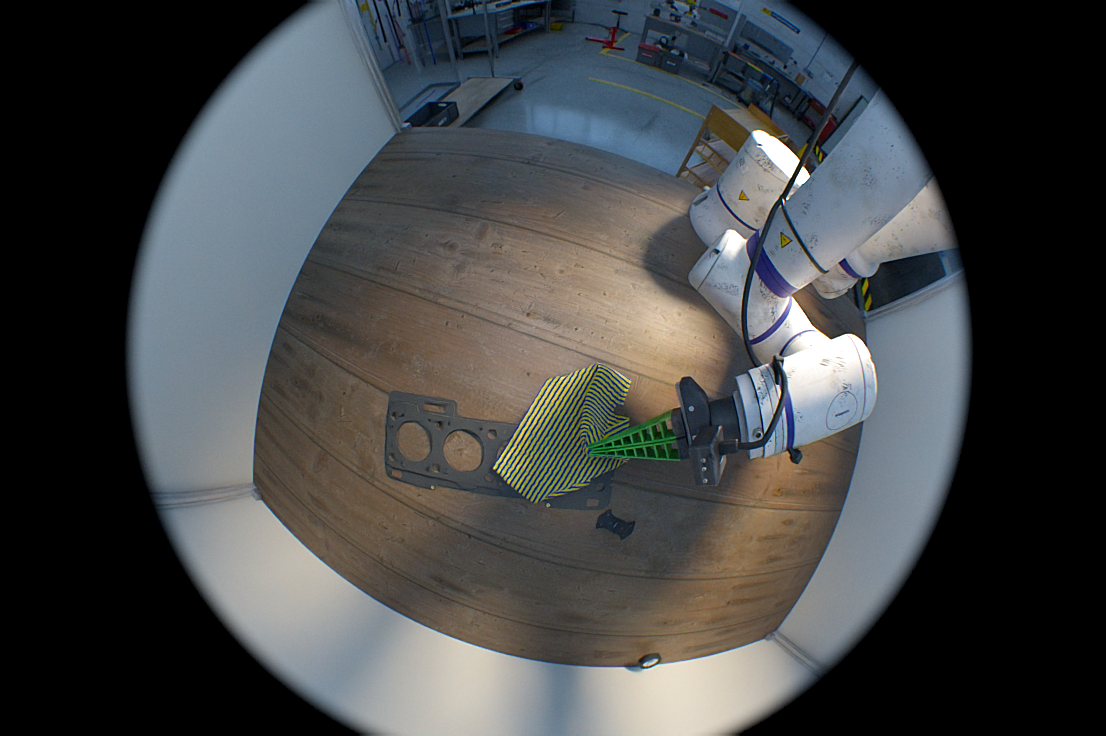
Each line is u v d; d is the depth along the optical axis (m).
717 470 0.190
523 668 0.319
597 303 0.509
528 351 0.491
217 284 0.248
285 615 0.136
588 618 0.390
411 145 0.598
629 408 0.476
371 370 0.479
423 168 0.575
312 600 0.238
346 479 0.436
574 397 0.475
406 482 0.440
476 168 0.571
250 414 0.419
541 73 1.966
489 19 1.422
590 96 1.855
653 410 0.475
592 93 1.871
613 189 0.562
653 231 0.542
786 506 0.430
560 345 0.494
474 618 0.384
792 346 0.231
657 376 0.486
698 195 0.537
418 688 0.161
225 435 0.312
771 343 0.266
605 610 0.395
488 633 0.375
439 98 1.747
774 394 0.194
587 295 0.511
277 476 0.420
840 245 0.129
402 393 0.470
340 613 0.261
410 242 0.530
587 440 0.362
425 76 2.040
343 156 0.480
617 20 2.435
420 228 0.537
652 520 0.437
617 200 0.556
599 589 0.407
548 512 0.440
